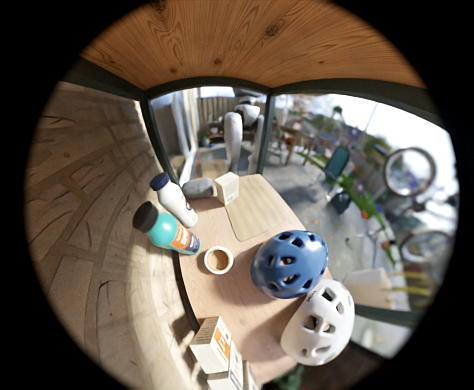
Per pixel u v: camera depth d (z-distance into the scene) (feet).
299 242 0.481
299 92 0.282
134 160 0.372
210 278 0.542
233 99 5.293
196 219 0.902
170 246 0.362
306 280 0.274
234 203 1.118
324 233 1.866
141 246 0.341
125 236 0.217
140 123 0.296
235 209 1.057
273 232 0.873
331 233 1.818
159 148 0.601
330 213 2.388
